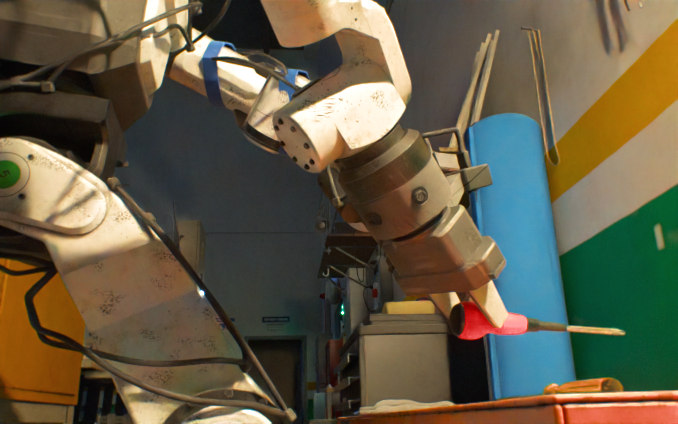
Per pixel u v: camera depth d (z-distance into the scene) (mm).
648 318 1280
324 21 493
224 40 13227
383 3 4677
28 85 656
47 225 600
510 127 1690
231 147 12769
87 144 770
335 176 854
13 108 652
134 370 602
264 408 579
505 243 1601
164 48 803
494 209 1642
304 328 11735
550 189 1751
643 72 1301
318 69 13274
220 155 12691
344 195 795
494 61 2218
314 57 13469
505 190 1640
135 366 604
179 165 12543
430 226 577
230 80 1016
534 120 1731
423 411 501
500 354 1544
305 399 11318
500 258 581
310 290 11975
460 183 637
